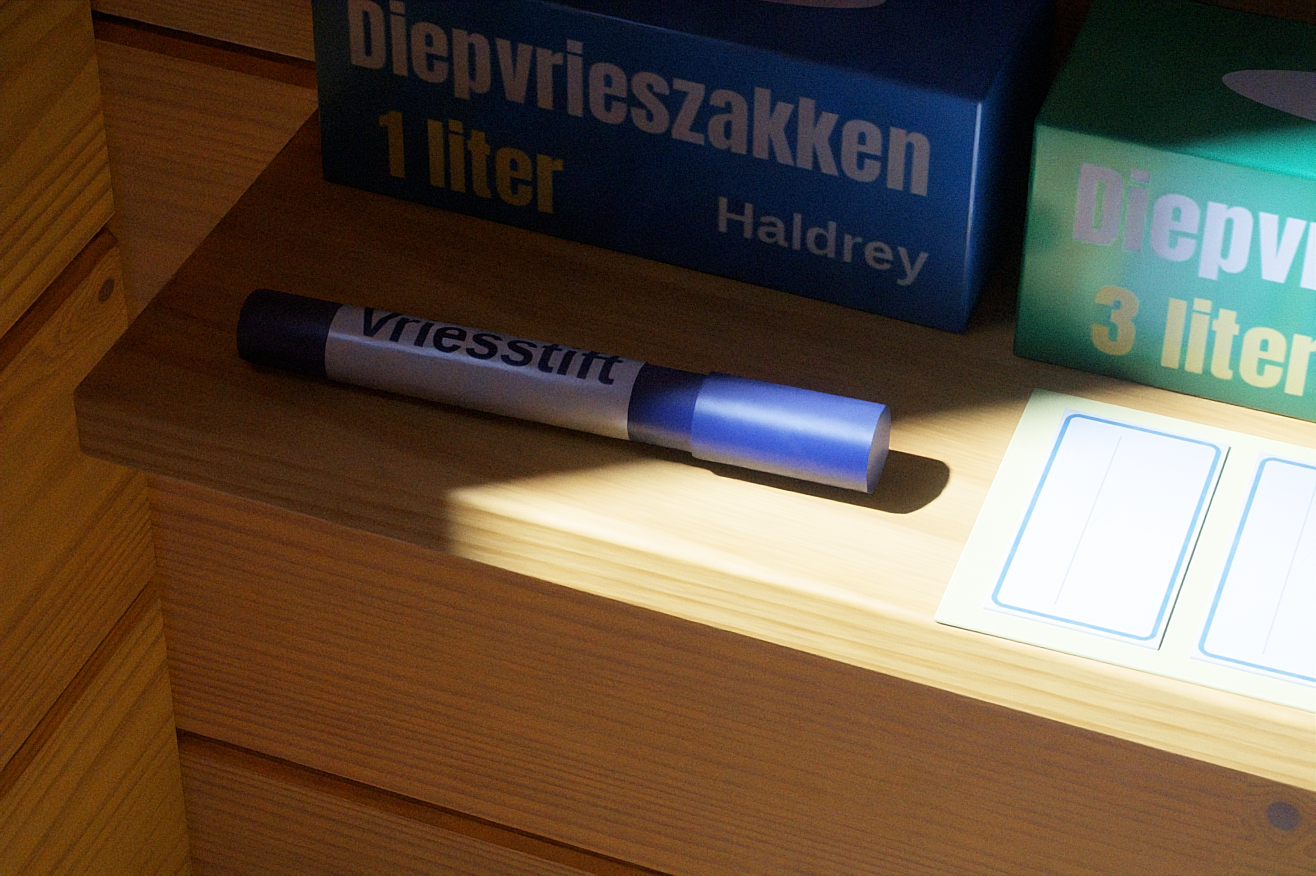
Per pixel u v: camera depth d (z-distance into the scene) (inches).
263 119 32.25
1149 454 26.12
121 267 34.22
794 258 27.55
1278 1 27.27
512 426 26.44
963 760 33.91
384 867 38.52
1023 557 25.16
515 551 25.92
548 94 27.49
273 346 26.58
